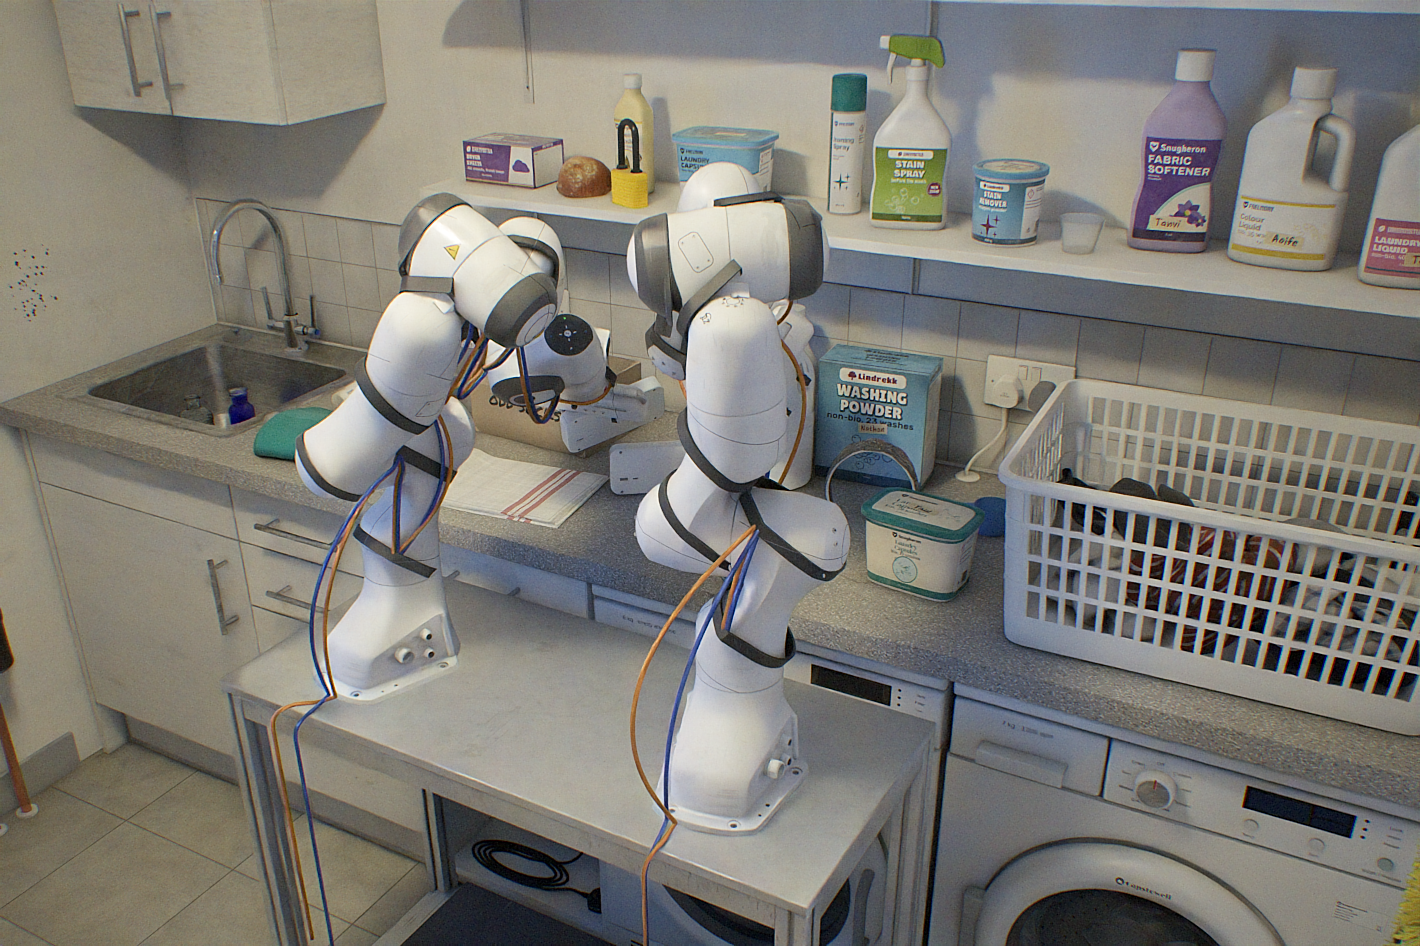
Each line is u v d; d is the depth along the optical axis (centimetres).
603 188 230.7
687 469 149.1
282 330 297.2
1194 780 171.1
